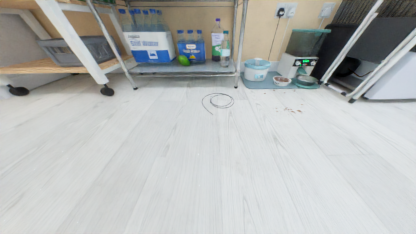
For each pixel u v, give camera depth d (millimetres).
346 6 735
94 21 813
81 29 841
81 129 496
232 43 893
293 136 464
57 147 425
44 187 321
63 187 321
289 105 637
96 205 289
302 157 391
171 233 251
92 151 411
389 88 588
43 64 709
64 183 329
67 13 782
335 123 523
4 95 692
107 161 381
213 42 812
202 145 430
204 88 804
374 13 571
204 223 263
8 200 298
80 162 379
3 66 698
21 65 693
